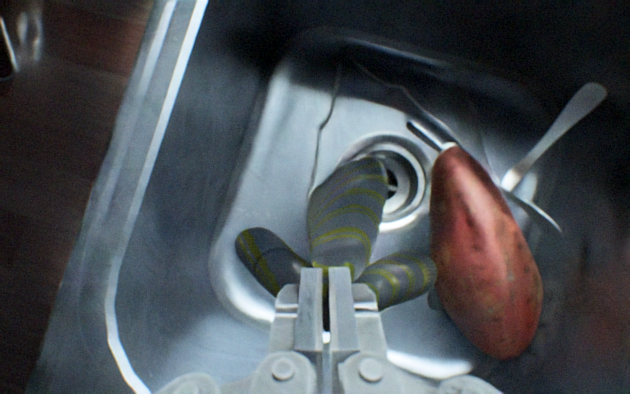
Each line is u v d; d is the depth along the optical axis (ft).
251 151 1.230
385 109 1.227
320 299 0.308
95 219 0.727
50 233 0.745
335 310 0.293
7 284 0.745
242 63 1.019
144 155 0.732
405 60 1.217
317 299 0.308
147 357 0.771
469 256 0.935
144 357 0.763
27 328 0.736
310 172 1.233
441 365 1.153
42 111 0.763
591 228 0.923
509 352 0.947
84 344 0.717
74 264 0.724
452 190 0.982
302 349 0.253
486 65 1.151
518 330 0.932
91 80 0.759
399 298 0.549
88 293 0.723
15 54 0.776
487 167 1.189
